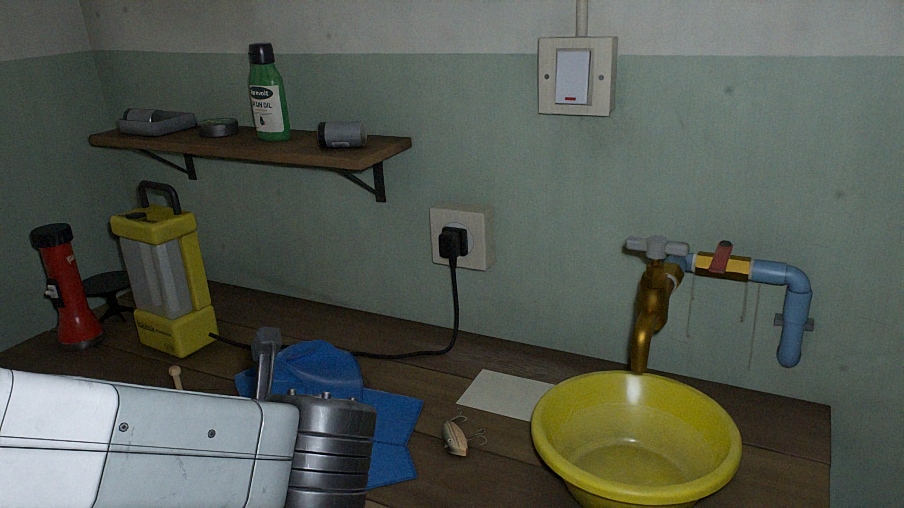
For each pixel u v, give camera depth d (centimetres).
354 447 40.8
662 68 77.0
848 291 76.8
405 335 102.3
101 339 104.9
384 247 104.4
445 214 93.0
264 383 54.3
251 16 100.0
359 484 41.1
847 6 67.4
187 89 111.0
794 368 82.6
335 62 96.3
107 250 125.3
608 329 92.1
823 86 70.7
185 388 91.8
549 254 92.0
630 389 76.1
